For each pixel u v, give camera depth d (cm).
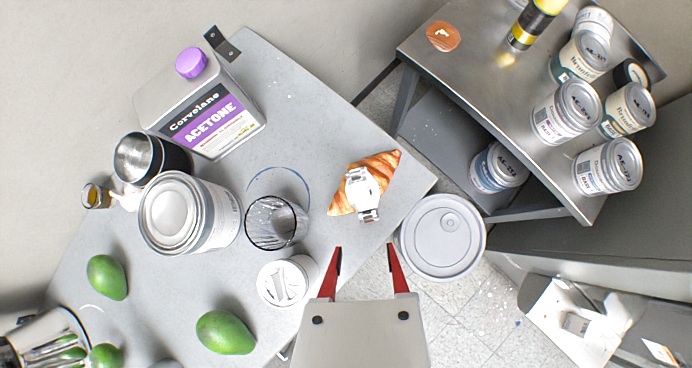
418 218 96.3
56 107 28.0
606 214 57.1
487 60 57.9
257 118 41.7
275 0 49.7
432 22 59.7
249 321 41.3
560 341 73.0
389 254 23.2
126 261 43.3
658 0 38.6
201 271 42.6
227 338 34.4
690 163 36.3
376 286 128.2
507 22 59.2
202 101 30.4
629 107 42.9
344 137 44.4
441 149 109.5
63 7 20.4
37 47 20.6
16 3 14.9
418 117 111.5
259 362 40.4
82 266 43.6
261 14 50.0
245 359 40.5
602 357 70.8
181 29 38.4
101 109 35.6
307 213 43.1
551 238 74.9
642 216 44.2
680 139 42.1
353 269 41.8
